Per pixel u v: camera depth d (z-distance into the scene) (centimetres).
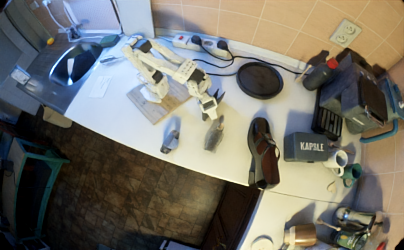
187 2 46.3
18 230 54.8
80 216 101.5
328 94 43.5
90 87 54.0
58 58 63.4
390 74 32.5
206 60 58.1
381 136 30.6
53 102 52.2
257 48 58.6
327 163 40.3
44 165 99.1
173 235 101.2
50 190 97.9
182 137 46.6
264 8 40.2
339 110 42.7
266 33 50.1
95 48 71.3
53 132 132.6
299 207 38.0
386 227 15.3
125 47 26.4
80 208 104.7
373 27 24.8
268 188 31.5
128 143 45.7
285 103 51.2
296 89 53.6
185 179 119.5
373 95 25.8
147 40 27.0
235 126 48.0
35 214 78.1
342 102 34.0
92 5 51.1
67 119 129.2
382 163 30.9
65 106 51.3
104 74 56.3
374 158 35.6
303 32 42.9
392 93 25.9
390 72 32.4
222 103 51.0
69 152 125.0
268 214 37.8
